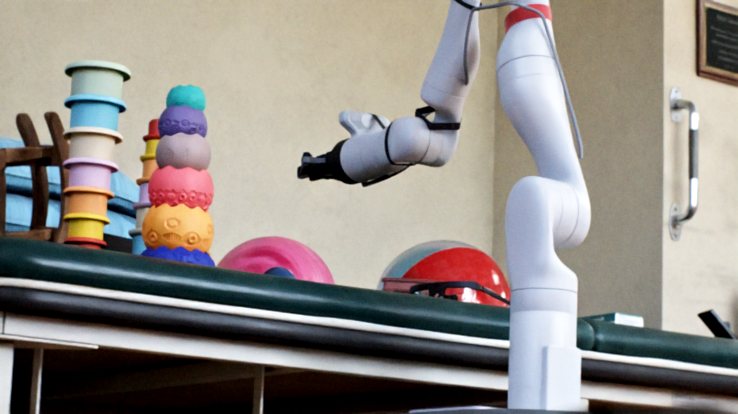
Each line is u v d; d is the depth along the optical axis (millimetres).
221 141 4371
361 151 2688
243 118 4418
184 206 2475
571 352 2286
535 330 2279
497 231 4802
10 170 3132
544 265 2288
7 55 4069
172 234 2460
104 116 2453
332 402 3314
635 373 2743
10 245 2193
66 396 3167
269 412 3513
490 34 4926
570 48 4641
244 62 4444
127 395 3484
